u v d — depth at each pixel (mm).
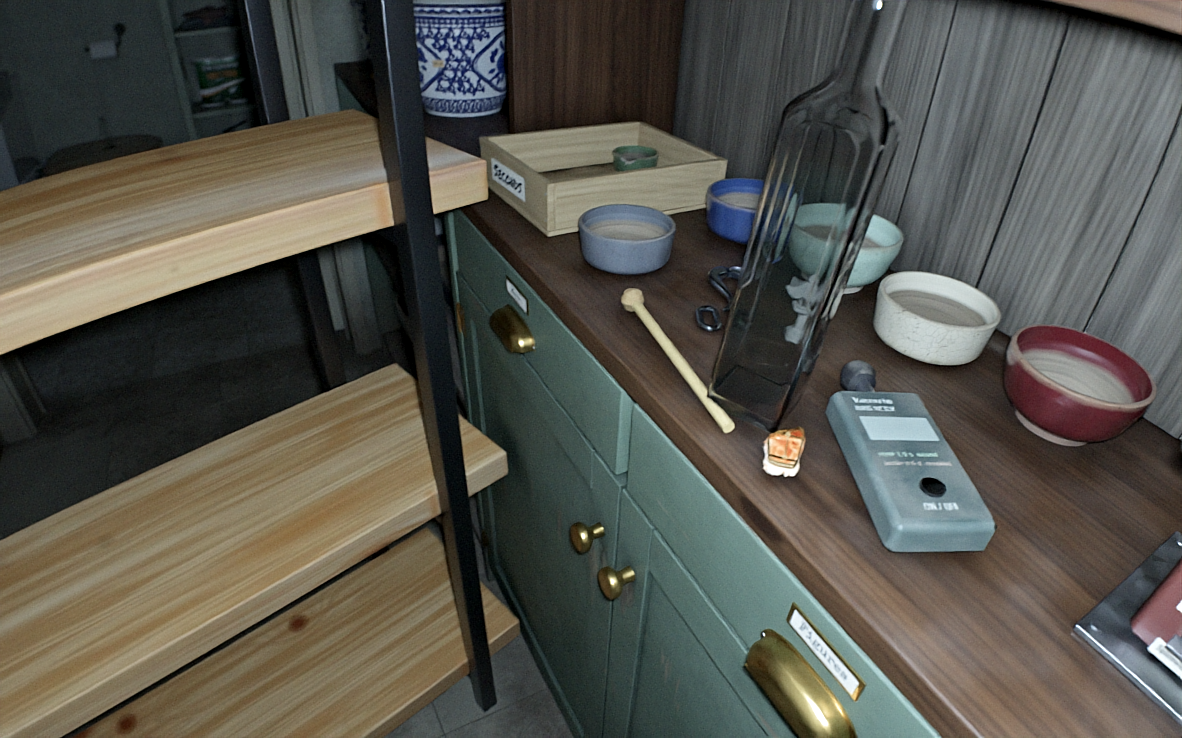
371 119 780
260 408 1805
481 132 1049
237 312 2225
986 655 319
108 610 652
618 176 722
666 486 508
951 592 352
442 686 1059
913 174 639
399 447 901
